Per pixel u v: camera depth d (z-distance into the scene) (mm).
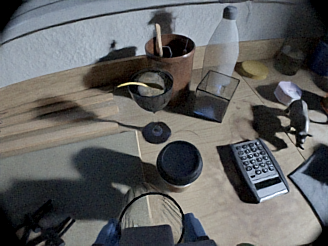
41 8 345
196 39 471
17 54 364
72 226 253
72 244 236
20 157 332
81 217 262
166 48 400
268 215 266
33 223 240
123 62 442
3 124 400
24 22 303
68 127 395
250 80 483
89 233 247
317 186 286
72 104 435
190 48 364
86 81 458
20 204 270
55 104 446
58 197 282
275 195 272
